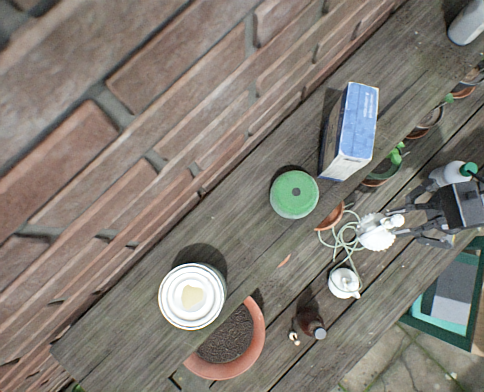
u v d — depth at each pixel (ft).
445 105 3.892
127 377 2.092
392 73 2.304
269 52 1.399
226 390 3.555
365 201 3.772
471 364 6.158
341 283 3.452
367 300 3.654
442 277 5.520
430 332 4.905
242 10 1.009
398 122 2.267
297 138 2.256
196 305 1.870
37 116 0.707
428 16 2.349
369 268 3.691
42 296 1.502
